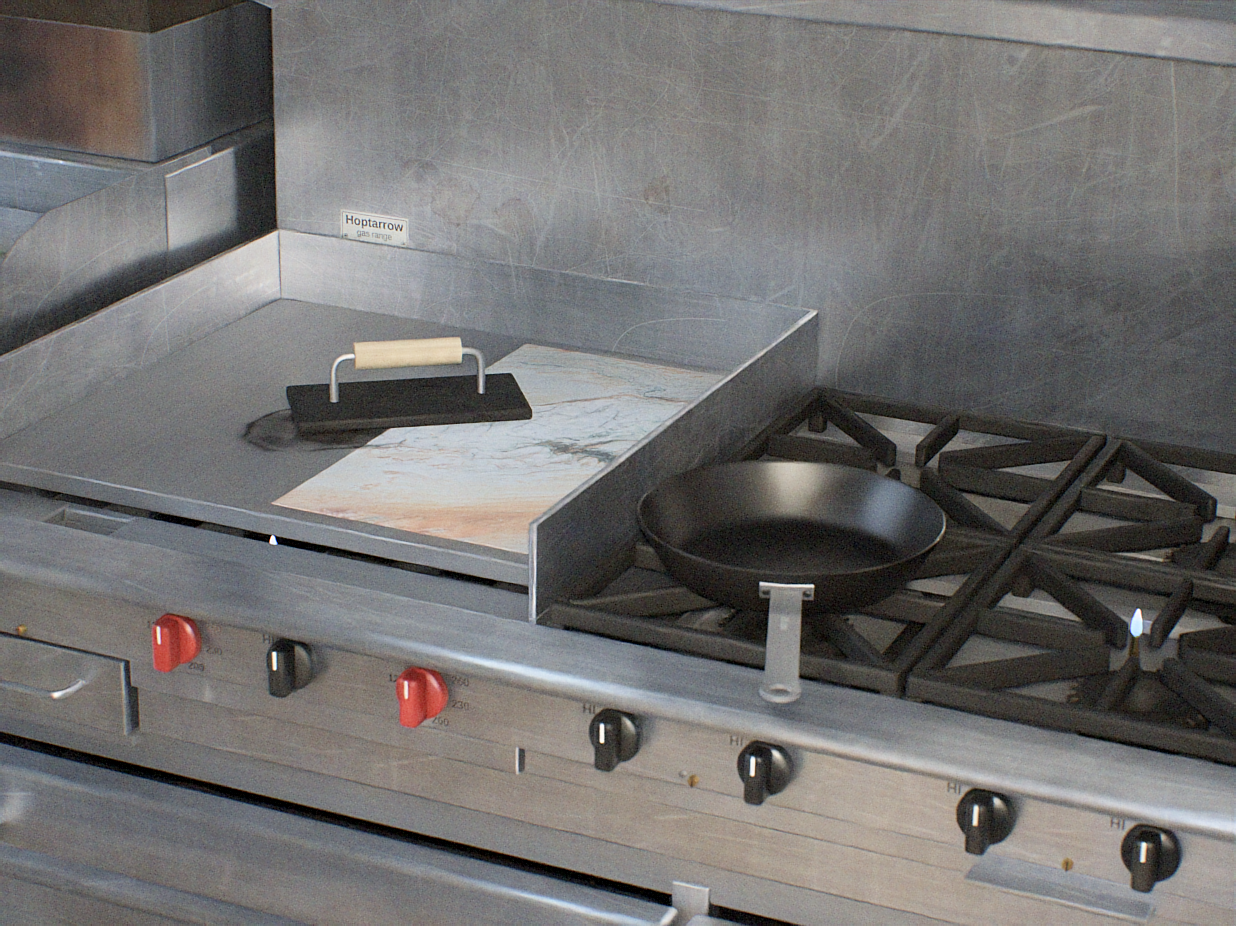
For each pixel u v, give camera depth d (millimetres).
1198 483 2620
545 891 2249
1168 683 2139
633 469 2359
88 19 2805
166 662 2297
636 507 2379
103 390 2690
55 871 2358
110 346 2697
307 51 2876
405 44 2825
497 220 2846
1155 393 2612
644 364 2792
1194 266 2557
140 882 2334
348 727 2293
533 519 2399
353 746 2309
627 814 2217
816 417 2721
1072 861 2047
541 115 2787
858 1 2292
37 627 2393
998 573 2291
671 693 2100
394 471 2499
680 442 2447
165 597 2258
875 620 2526
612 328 2823
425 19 2807
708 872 2218
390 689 2257
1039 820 2049
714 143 2718
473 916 2270
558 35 2751
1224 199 2526
